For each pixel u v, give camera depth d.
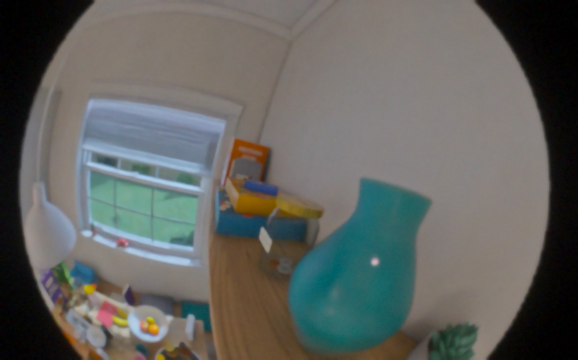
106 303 0.420
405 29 0.185
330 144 0.415
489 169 0.087
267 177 0.808
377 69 0.283
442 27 0.093
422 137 0.194
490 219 0.080
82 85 0.353
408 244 0.095
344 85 0.391
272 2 0.626
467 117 0.115
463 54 0.082
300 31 0.862
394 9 0.189
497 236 0.063
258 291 0.206
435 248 0.149
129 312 0.519
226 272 0.226
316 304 0.098
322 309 0.093
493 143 0.078
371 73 0.301
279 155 0.723
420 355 0.051
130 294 0.754
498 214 0.068
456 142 0.138
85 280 0.474
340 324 0.082
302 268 0.134
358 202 0.132
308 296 0.106
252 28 0.862
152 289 0.982
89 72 0.352
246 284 0.214
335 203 0.361
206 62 0.832
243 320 0.146
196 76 0.837
